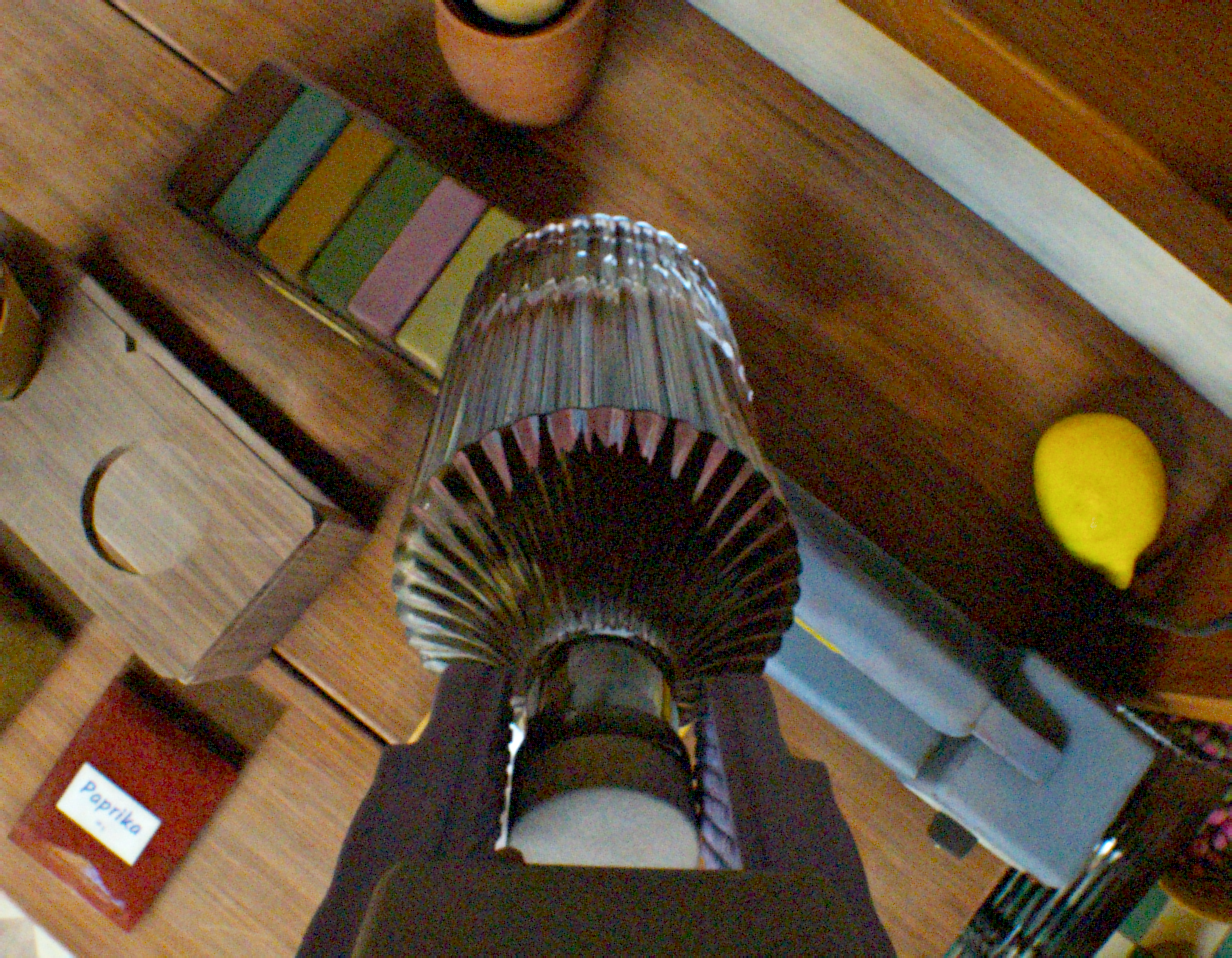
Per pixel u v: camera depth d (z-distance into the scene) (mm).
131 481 508
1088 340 549
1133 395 546
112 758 487
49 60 544
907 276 549
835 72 528
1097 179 192
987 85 191
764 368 540
